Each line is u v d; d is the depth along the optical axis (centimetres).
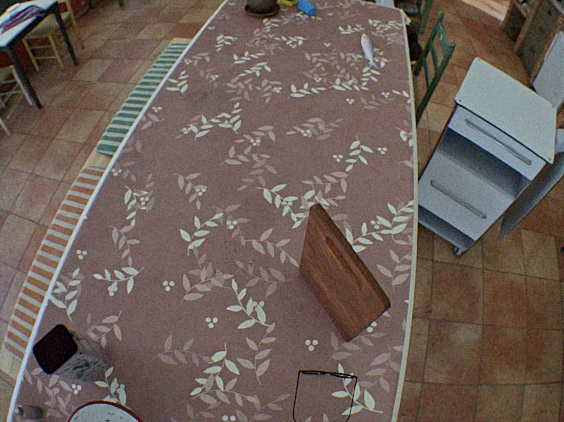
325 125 118.6
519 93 117.4
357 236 95.9
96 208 99.0
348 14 165.5
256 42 147.2
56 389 69.0
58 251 118.1
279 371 76.2
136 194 102.6
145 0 336.5
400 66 139.4
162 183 104.9
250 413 70.4
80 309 82.1
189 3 323.8
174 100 125.3
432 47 157.9
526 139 102.4
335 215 99.5
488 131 111.0
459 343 146.7
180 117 120.4
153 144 113.5
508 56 293.3
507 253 172.6
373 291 54.0
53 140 217.0
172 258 91.6
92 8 336.5
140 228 96.3
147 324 81.4
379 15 167.1
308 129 117.4
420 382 137.7
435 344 147.3
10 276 160.1
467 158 131.4
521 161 108.2
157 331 80.6
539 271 165.3
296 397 72.7
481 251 173.8
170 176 106.3
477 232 149.0
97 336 78.6
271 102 124.6
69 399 68.1
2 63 236.8
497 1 384.5
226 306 84.9
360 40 150.6
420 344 147.8
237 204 101.1
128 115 157.6
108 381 72.3
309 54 142.2
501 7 376.9
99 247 92.5
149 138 114.8
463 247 162.8
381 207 100.9
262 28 154.5
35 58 254.3
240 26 155.7
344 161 110.1
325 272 71.7
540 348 139.9
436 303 158.8
